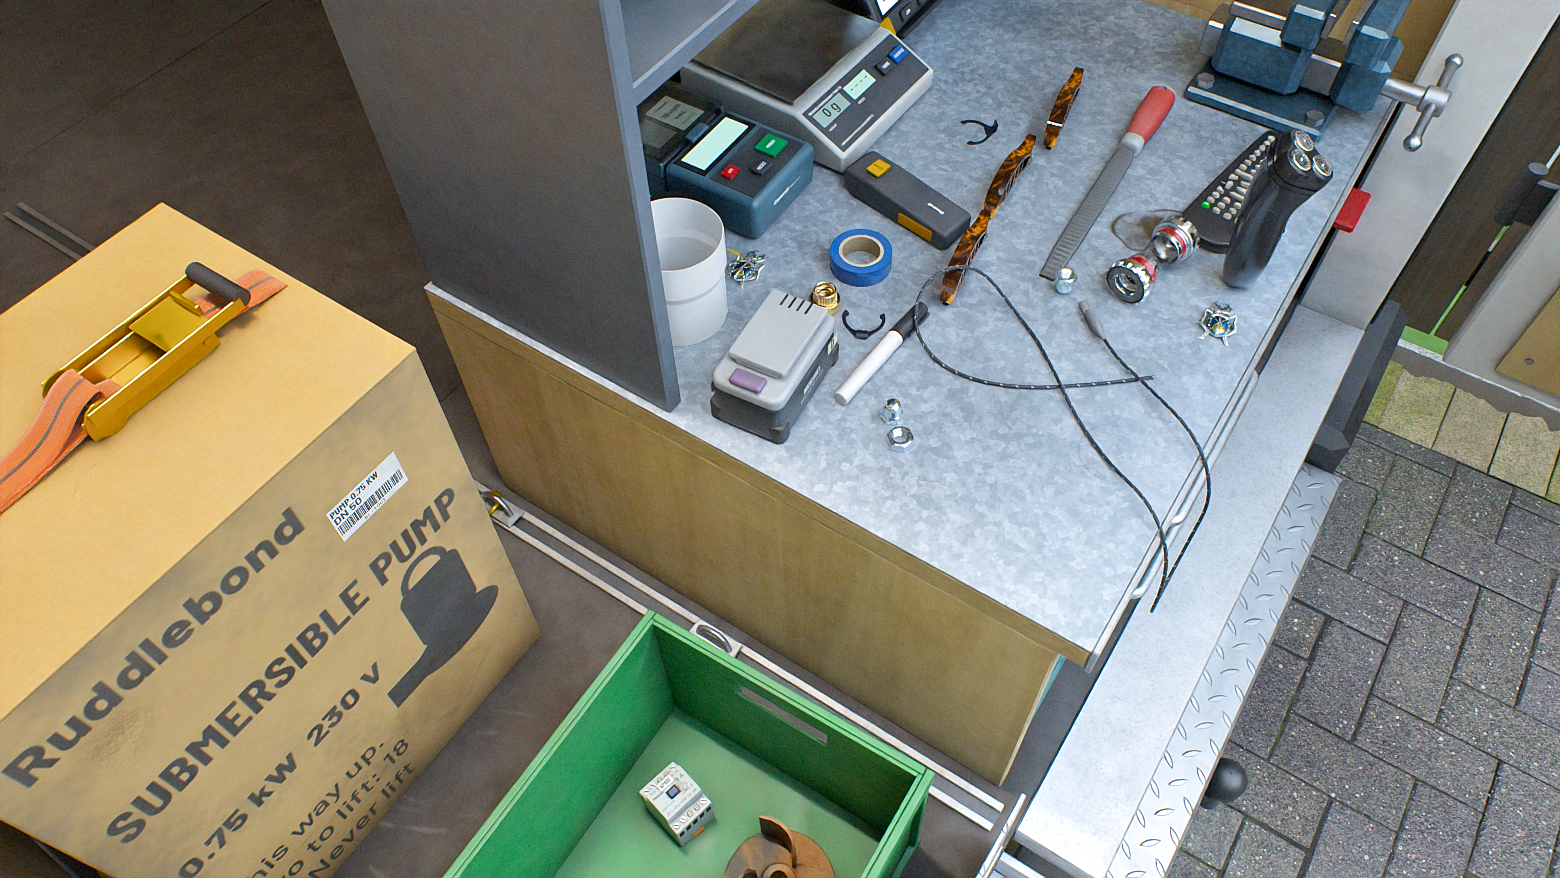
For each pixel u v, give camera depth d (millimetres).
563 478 1214
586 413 1056
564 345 996
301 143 1737
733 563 1109
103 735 744
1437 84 1146
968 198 1128
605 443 1081
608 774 1086
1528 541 1950
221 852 914
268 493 773
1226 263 1023
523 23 702
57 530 746
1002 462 936
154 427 796
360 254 1590
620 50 682
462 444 1389
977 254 1081
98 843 787
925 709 1092
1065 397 969
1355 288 1441
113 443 788
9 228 1633
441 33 762
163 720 786
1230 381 984
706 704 1107
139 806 806
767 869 1047
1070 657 857
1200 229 1075
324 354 834
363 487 856
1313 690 1794
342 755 1002
